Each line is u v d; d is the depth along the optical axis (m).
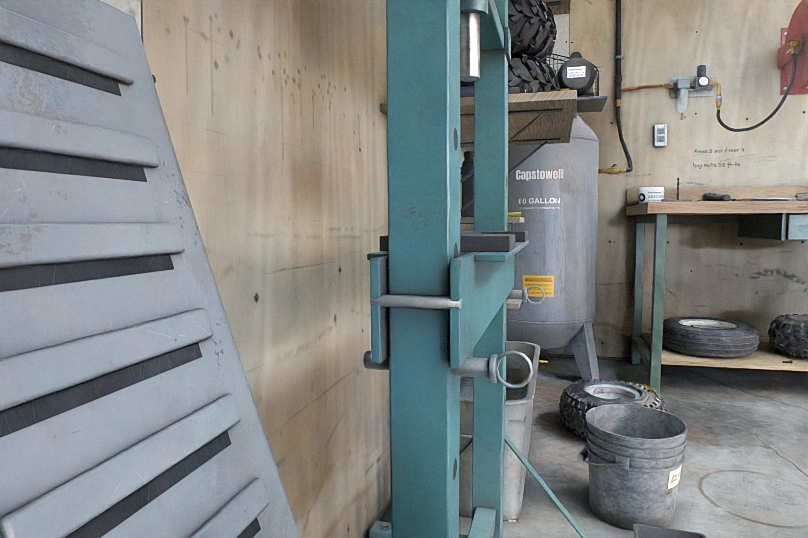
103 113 0.366
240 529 0.362
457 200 0.512
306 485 0.878
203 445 0.356
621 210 2.640
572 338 2.314
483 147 0.990
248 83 0.692
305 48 0.847
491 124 0.982
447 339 0.486
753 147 2.439
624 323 2.682
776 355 2.111
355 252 1.079
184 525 0.324
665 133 2.507
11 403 0.241
